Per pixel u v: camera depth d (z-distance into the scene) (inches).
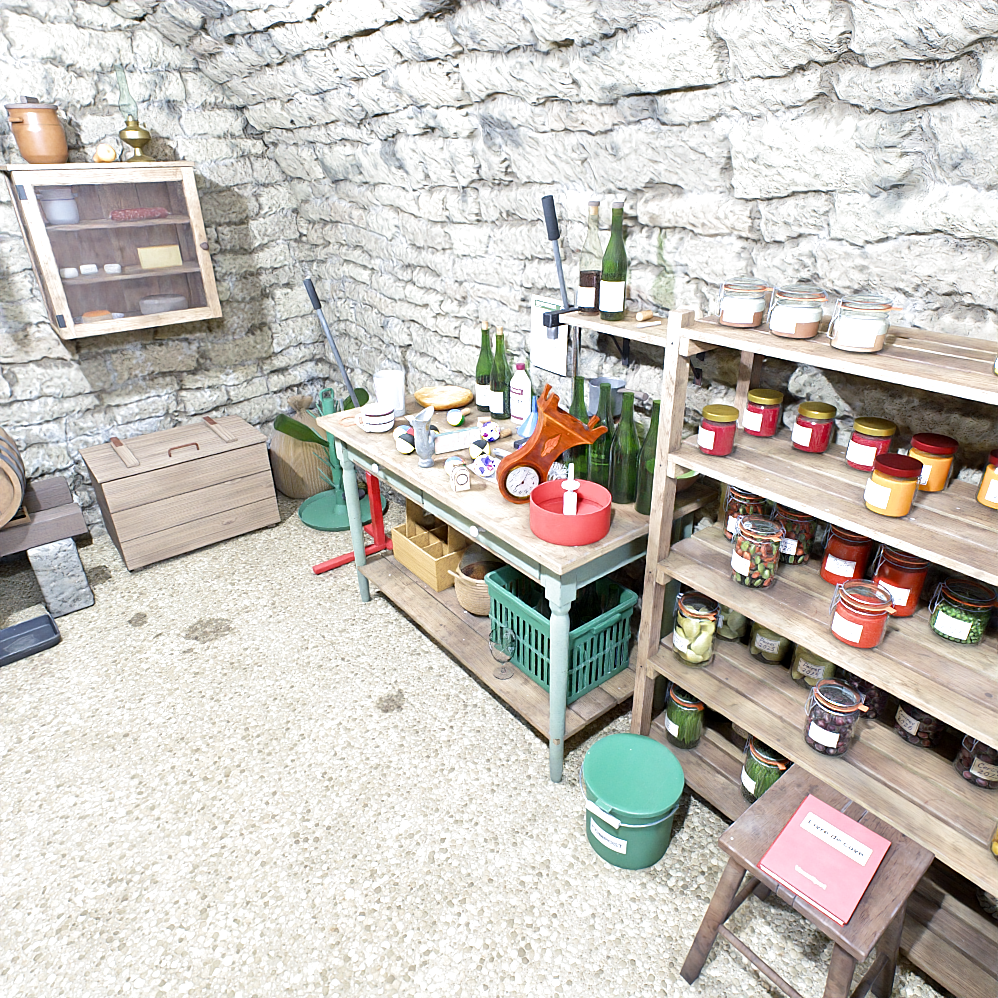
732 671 68.18
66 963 60.83
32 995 58.53
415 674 94.02
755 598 59.30
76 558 105.79
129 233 115.96
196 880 67.63
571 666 81.23
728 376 68.72
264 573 117.82
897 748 59.03
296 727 85.64
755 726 61.60
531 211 82.28
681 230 67.93
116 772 79.84
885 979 55.52
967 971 53.78
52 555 103.49
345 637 101.60
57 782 78.71
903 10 41.64
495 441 86.89
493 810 74.22
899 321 54.87
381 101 88.16
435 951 61.14
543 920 63.44
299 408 139.28
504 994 57.90
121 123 110.90
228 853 70.21
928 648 53.29
